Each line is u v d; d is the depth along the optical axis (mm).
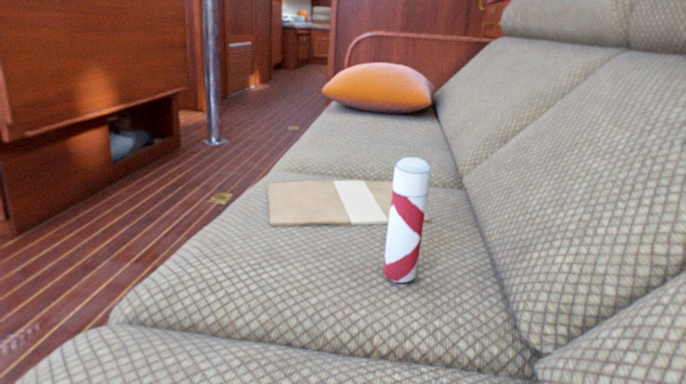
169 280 437
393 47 1555
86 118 1460
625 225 369
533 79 819
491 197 592
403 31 2813
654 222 351
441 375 348
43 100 1296
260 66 4556
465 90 1179
